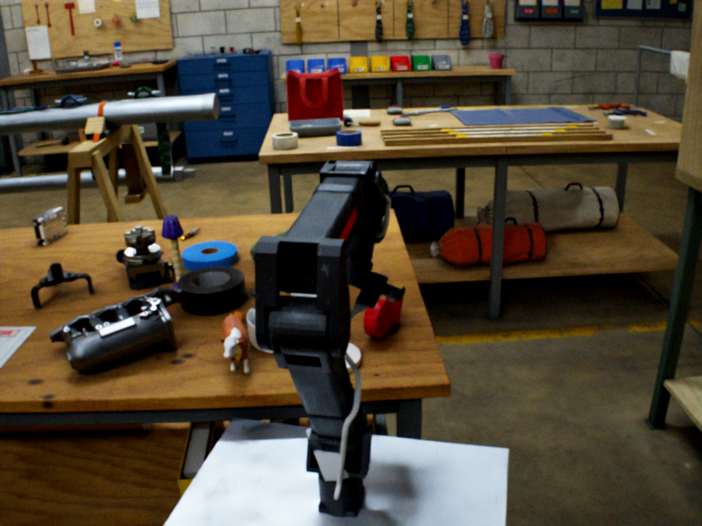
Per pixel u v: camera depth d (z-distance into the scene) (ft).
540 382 7.978
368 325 3.779
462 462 3.128
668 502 5.916
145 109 9.190
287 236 2.148
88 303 4.439
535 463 6.596
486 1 18.649
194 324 4.113
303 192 15.846
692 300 9.828
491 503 2.856
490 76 18.539
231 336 3.450
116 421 3.587
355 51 19.355
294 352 2.125
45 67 19.034
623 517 5.793
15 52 18.807
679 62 9.223
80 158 8.484
